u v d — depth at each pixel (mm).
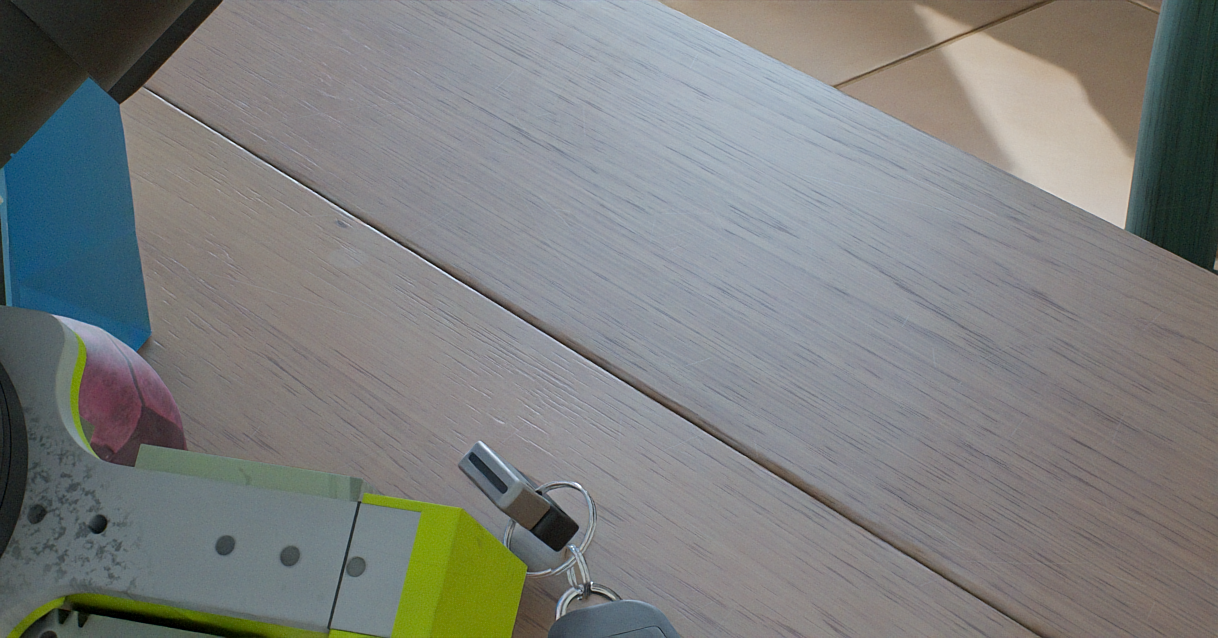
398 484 876
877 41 2836
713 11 2891
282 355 933
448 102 1069
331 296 962
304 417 905
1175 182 1217
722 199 1011
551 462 884
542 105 1067
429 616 447
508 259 980
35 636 474
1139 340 937
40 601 468
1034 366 925
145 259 982
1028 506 864
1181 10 1193
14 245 896
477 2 1135
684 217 1001
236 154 1039
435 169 1029
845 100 1068
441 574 448
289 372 925
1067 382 917
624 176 1024
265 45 1107
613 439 894
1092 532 854
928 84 2764
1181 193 1219
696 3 2906
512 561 473
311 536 455
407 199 1013
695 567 841
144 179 1025
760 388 916
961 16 2878
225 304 958
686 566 842
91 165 902
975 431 896
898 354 931
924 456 885
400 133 1051
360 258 981
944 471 879
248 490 460
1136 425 898
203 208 1009
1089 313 950
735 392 914
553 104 1068
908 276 969
